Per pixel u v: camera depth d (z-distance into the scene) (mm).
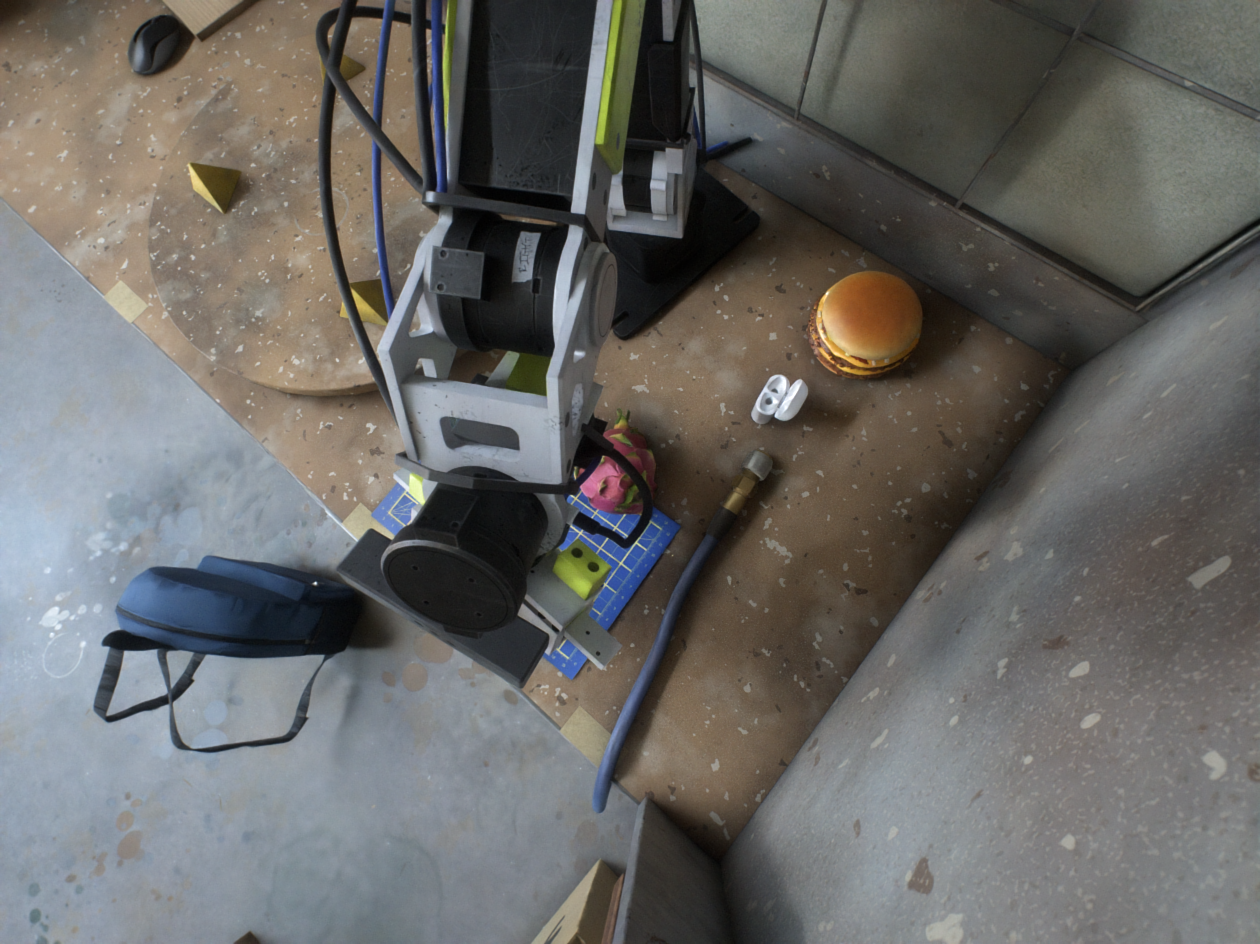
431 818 1268
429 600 255
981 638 367
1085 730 239
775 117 575
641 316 629
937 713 352
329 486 625
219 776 1334
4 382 1667
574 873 1215
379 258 280
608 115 229
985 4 394
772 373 609
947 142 490
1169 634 234
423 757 1302
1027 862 219
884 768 362
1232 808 169
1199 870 165
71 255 739
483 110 238
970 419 577
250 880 1272
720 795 515
